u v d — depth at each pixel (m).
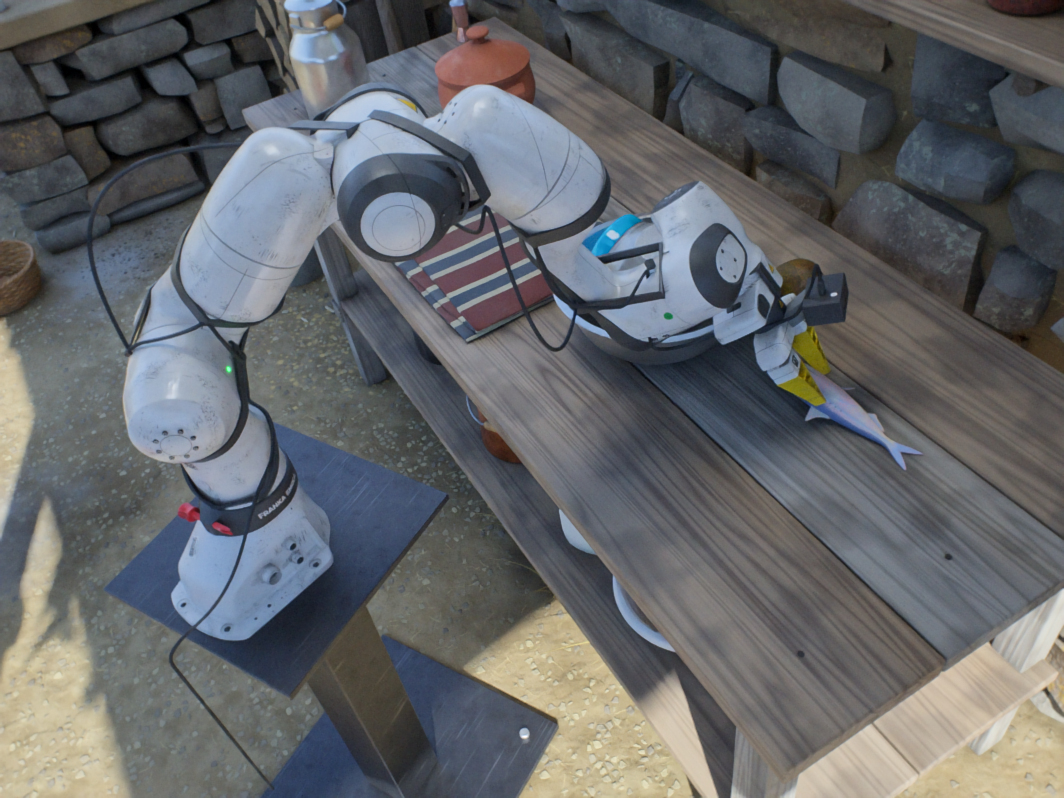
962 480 1.145
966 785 1.676
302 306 2.910
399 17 2.419
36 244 3.367
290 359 2.741
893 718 1.460
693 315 1.079
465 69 1.756
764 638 1.030
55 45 2.918
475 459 1.948
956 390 1.248
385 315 2.324
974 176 1.300
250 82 3.295
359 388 2.615
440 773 1.798
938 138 1.356
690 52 1.734
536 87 1.996
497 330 1.452
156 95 3.221
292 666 1.125
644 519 1.163
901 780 1.393
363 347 2.519
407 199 0.827
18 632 2.177
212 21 3.128
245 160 0.860
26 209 3.152
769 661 1.010
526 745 1.815
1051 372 1.250
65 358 2.880
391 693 1.567
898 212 1.487
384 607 2.095
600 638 1.619
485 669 1.955
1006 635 1.472
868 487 1.155
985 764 1.697
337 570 1.216
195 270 0.909
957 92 1.262
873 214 1.519
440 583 2.121
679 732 1.485
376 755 1.611
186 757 1.904
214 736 1.928
